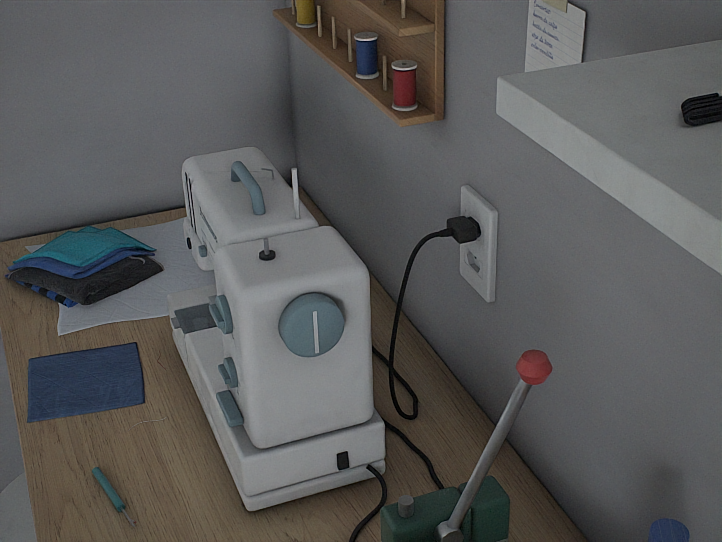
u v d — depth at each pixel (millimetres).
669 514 996
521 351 1227
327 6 1581
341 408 1179
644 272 952
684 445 949
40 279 1635
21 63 1719
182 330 1401
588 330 1070
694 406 922
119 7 1736
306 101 1833
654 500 1017
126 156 1856
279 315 1093
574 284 1077
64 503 1236
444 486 1242
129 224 1853
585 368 1092
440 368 1449
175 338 1487
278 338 1105
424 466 1274
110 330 1557
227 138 1909
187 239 1375
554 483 1217
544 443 1220
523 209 1149
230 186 1277
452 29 1224
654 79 646
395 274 1583
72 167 1829
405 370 1448
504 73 1126
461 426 1338
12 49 1705
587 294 1057
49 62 1735
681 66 664
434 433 1328
